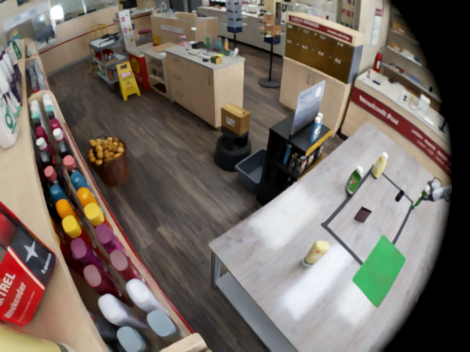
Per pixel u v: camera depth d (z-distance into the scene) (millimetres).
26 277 296
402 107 1673
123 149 2403
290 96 2973
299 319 843
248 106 3356
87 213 516
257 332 1247
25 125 757
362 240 1036
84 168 940
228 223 2119
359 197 1230
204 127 3100
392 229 1022
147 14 6106
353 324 742
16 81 938
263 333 1234
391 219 1069
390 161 1383
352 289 869
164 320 347
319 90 1409
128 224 2219
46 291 345
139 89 4065
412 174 1256
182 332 416
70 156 661
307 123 1550
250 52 4952
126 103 3770
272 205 1296
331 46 2025
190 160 2714
